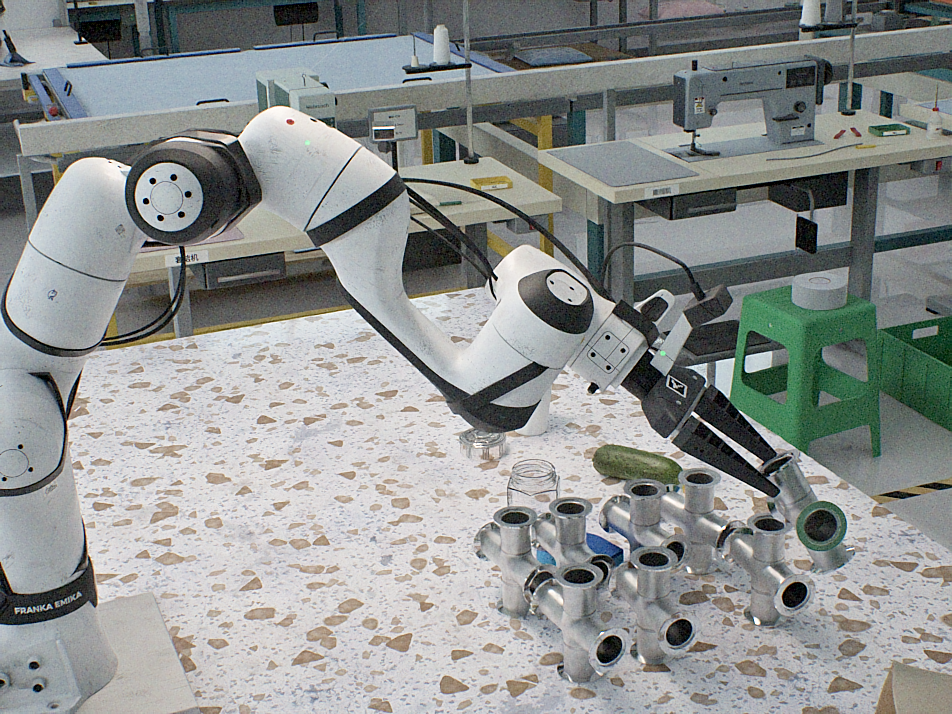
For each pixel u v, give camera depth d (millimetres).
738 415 1634
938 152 4434
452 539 2004
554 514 1788
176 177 1417
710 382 4710
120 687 1678
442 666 1716
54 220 1495
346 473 2208
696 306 1535
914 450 4190
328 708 1646
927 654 1705
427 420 2381
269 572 1937
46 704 1635
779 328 3990
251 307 5548
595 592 1651
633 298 4484
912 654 1706
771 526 1767
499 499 2110
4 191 7321
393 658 1736
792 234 6181
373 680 1694
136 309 5573
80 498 2160
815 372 4347
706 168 4270
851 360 4843
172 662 1722
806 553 1934
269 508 2109
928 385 4356
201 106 4179
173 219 1428
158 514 2104
